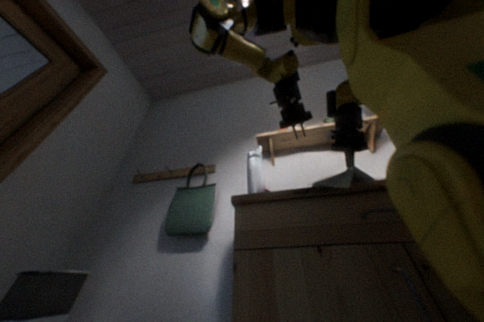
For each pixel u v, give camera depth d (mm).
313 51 1704
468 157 172
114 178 1486
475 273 159
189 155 1442
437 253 189
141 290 935
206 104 1817
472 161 169
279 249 515
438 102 218
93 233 1212
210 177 1266
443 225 177
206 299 847
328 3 430
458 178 167
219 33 468
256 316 440
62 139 1175
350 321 401
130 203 1292
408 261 438
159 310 865
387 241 469
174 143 1572
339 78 1586
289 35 1598
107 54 1602
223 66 1819
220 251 960
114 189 1411
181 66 1817
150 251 1047
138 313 879
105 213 1290
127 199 1320
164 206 1210
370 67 306
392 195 245
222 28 459
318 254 486
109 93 1564
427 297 399
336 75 1620
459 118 198
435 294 399
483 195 160
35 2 1171
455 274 174
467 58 227
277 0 576
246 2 544
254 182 713
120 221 1219
